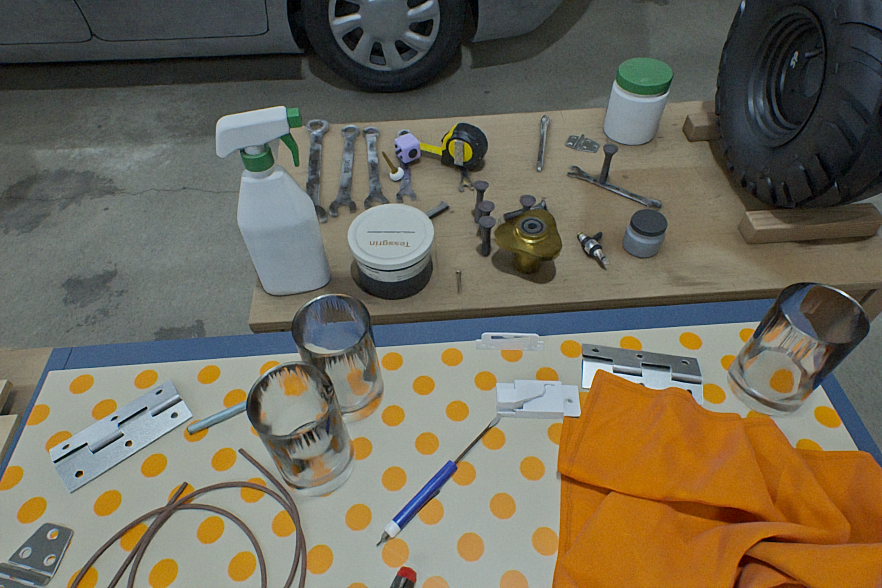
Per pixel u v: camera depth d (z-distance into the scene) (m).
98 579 0.419
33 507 0.453
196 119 2.392
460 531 0.432
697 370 0.505
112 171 2.186
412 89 2.503
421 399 0.502
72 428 0.494
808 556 0.369
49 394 0.515
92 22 2.166
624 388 0.498
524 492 0.449
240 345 0.545
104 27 2.181
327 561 0.421
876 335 1.641
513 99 2.436
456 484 0.454
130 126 2.368
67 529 0.439
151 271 1.860
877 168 0.705
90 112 2.434
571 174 0.947
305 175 0.969
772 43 0.837
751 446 0.447
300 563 0.421
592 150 0.990
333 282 0.817
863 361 1.589
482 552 0.422
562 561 0.411
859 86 0.657
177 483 0.461
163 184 2.133
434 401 0.501
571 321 0.553
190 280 1.832
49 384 0.522
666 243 0.850
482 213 0.875
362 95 2.482
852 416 0.485
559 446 0.470
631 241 0.821
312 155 0.993
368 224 0.777
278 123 0.620
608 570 0.403
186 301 1.778
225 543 0.431
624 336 0.540
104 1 2.110
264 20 2.191
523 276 0.816
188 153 2.248
